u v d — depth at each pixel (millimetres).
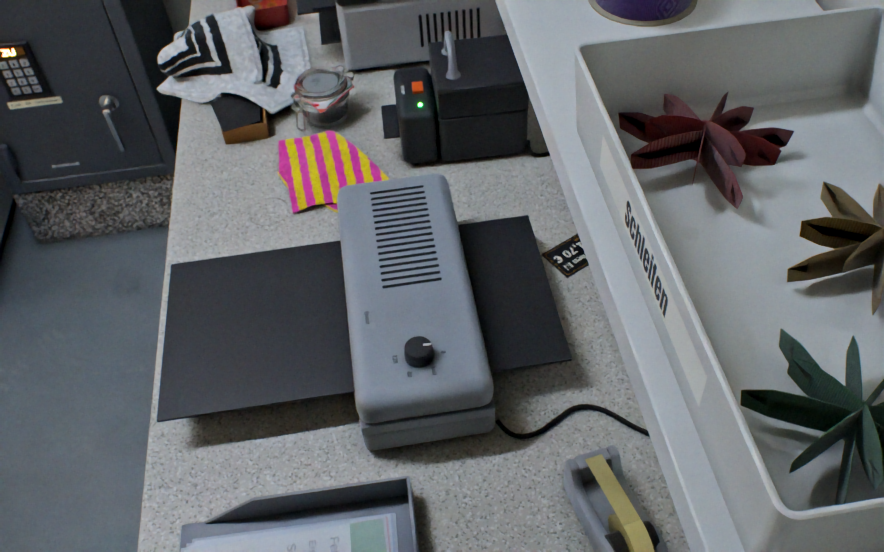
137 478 2000
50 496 1980
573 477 904
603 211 492
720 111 521
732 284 446
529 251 1122
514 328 1039
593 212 492
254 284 1104
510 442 989
